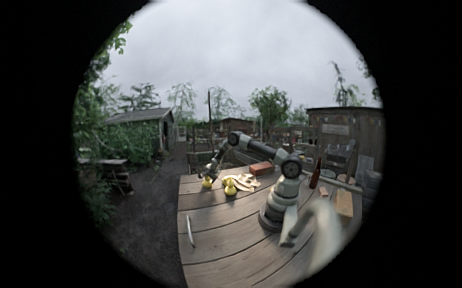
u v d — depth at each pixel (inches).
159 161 123.43
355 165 37.34
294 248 4.79
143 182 68.80
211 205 16.75
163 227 29.99
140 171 90.05
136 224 22.32
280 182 10.51
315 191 15.59
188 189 21.80
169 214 41.50
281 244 4.12
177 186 76.15
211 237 9.08
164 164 126.66
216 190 22.37
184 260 4.22
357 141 36.93
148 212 36.37
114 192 32.86
